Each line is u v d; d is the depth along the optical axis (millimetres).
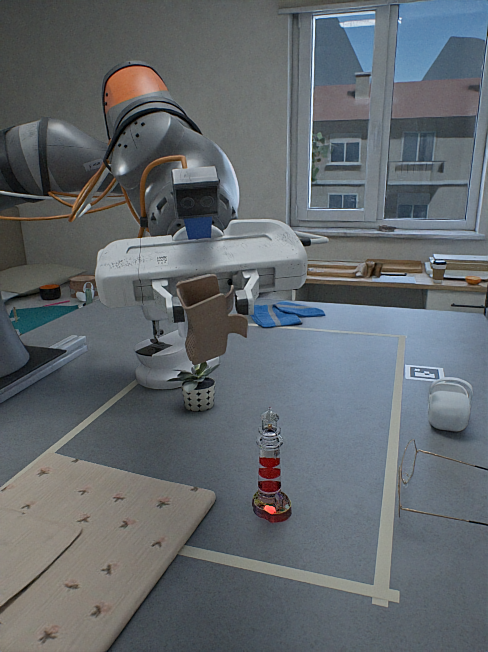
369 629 527
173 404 1013
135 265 479
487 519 683
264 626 533
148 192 587
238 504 720
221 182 580
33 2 3204
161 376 1071
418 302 3041
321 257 3198
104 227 3548
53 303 3013
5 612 544
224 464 814
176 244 516
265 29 2889
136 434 906
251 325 1477
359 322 1489
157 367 1069
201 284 430
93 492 738
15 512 690
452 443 862
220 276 492
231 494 741
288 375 1139
